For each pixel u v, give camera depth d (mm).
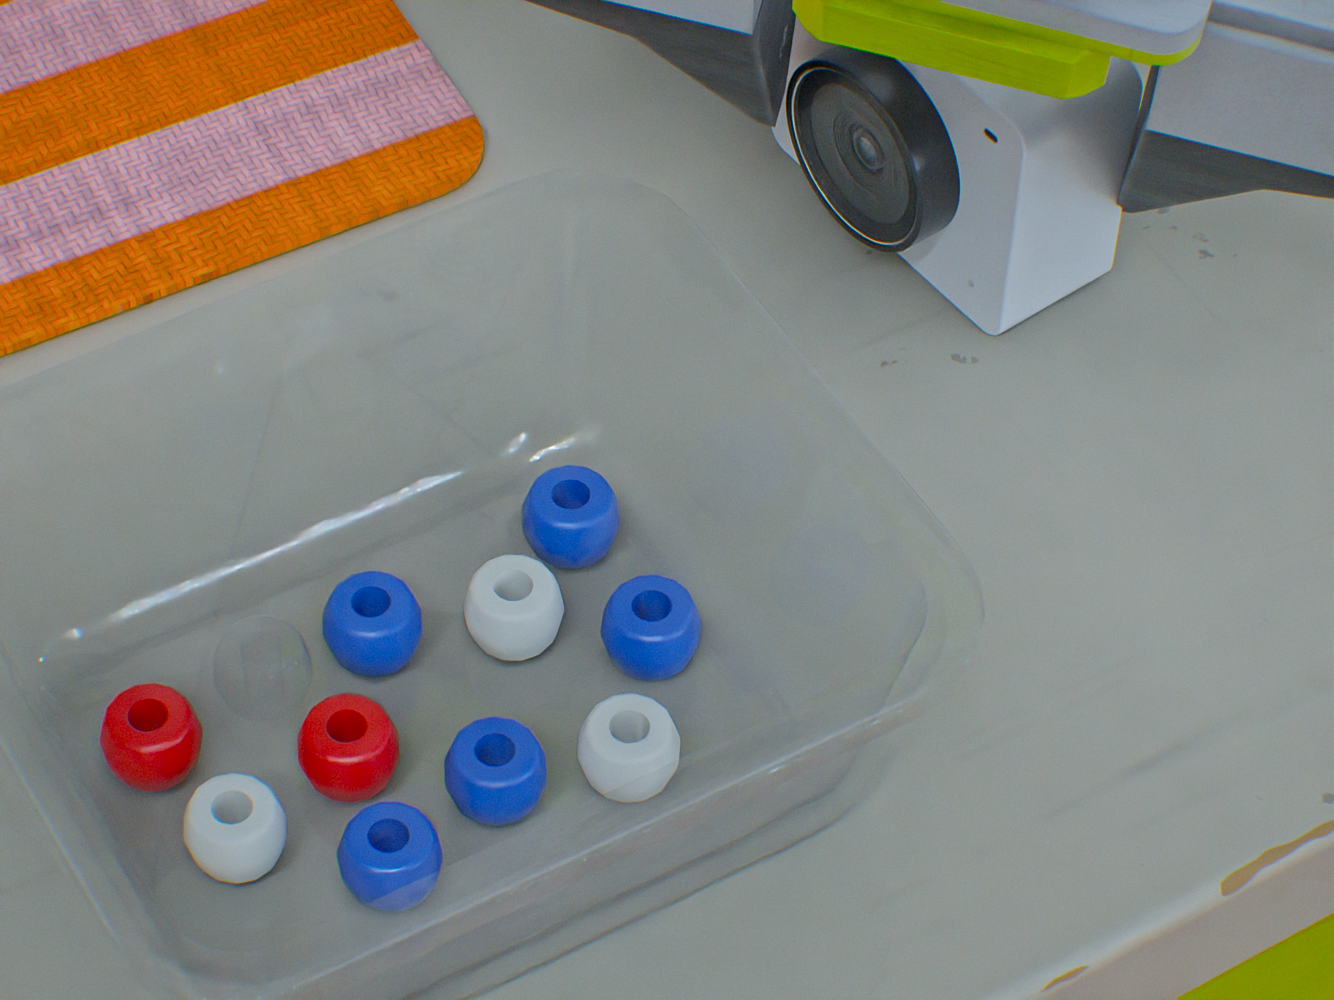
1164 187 449
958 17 378
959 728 434
